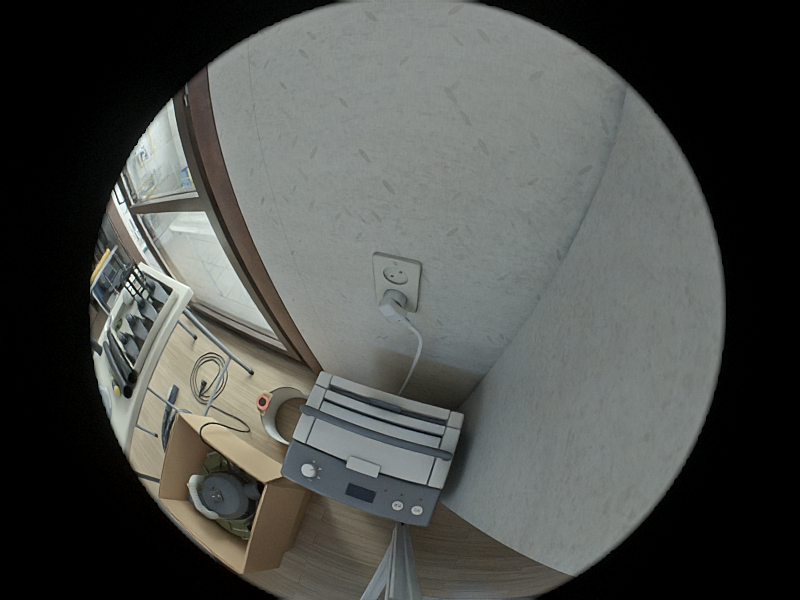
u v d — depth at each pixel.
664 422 0.064
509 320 0.420
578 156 0.179
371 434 0.403
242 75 0.159
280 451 0.890
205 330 0.732
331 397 0.493
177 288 0.583
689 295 0.065
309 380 1.088
